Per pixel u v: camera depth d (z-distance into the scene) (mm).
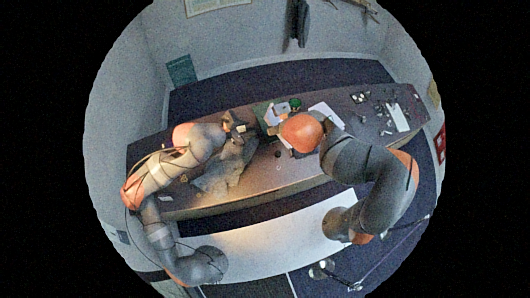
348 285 722
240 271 841
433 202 1489
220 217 1739
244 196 971
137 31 1105
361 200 686
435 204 1413
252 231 968
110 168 804
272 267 857
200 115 2315
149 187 542
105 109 786
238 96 2446
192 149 572
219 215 1749
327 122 580
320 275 1371
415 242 1216
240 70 2705
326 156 457
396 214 254
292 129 570
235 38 2157
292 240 938
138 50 1323
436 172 1736
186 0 1226
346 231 763
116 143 960
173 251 558
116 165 906
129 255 552
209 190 972
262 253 903
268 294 1298
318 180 1492
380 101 1257
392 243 1429
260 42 2346
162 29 1501
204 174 986
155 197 946
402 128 1167
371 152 378
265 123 1156
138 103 1455
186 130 594
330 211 982
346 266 1411
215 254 823
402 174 283
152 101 1857
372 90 1352
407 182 266
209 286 1318
